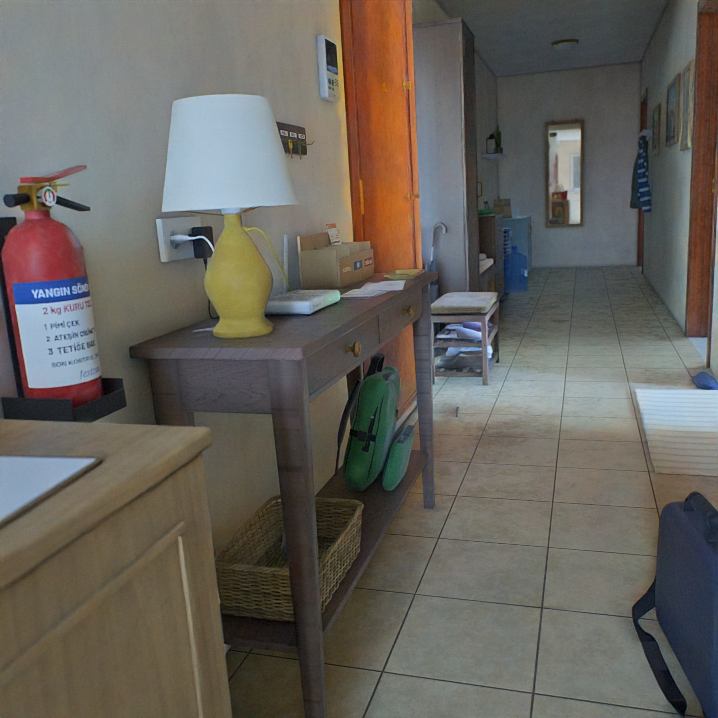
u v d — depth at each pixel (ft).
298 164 6.925
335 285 6.514
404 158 11.025
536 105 31.362
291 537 4.299
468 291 15.768
